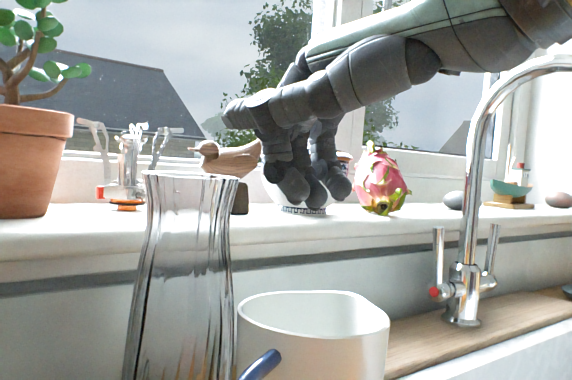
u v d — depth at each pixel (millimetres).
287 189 356
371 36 299
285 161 360
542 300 892
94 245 432
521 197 1147
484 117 699
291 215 644
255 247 571
